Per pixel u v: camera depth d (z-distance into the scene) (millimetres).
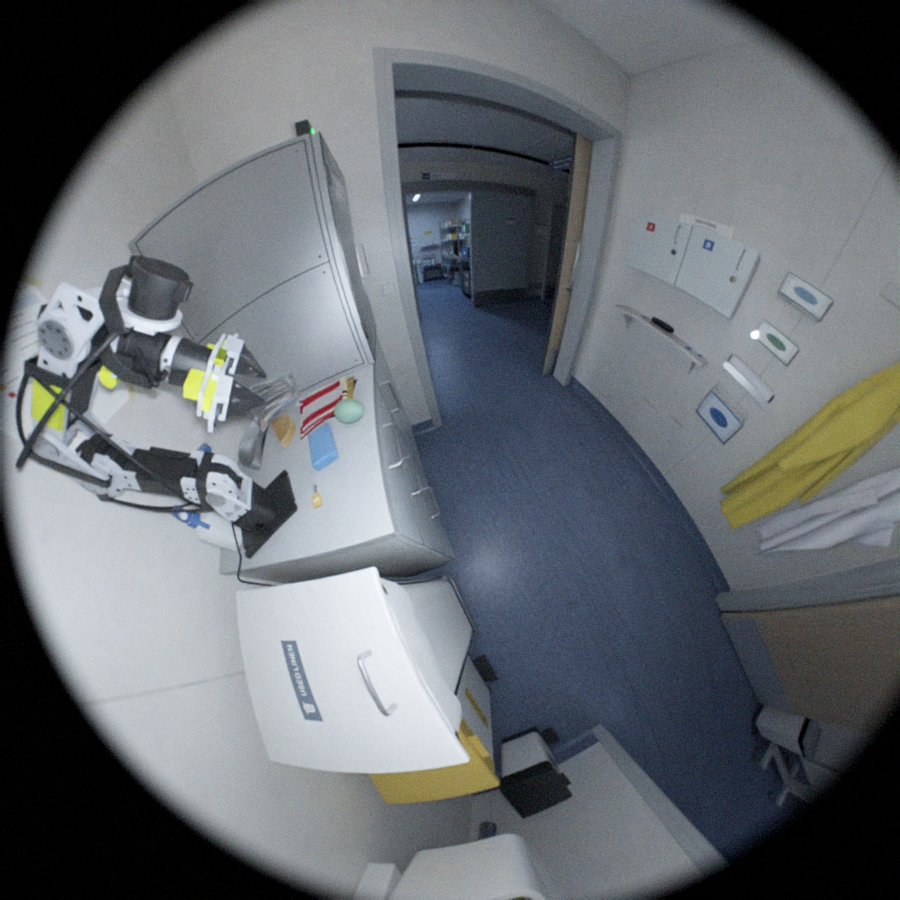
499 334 2548
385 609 216
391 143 207
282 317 315
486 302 3288
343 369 537
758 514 405
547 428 1578
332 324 421
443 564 913
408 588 411
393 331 905
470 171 1375
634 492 1227
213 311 157
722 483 714
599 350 1433
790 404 272
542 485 1290
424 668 178
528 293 3508
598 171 479
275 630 132
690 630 531
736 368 481
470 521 1148
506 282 3102
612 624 712
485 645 702
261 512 226
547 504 1211
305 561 262
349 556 320
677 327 768
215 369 99
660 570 861
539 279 3323
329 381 539
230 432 322
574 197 690
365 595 224
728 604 484
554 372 1953
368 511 305
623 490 1243
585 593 858
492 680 541
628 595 807
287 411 461
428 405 1373
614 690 425
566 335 1588
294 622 158
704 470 840
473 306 3305
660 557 915
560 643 687
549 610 818
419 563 640
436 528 775
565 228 894
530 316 3023
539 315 3079
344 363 526
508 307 3283
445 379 1940
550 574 948
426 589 503
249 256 150
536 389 1859
